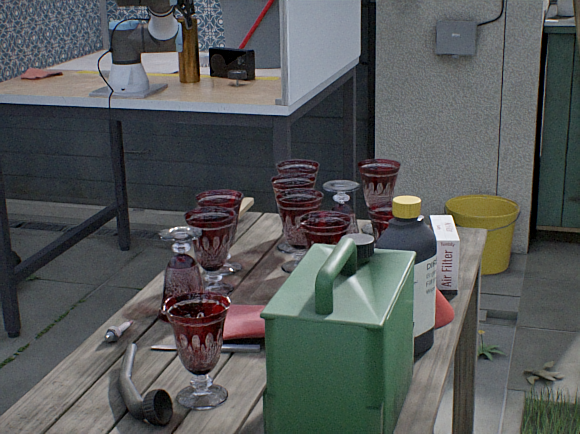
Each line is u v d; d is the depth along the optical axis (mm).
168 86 3027
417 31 3780
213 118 2798
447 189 3951
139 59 2904
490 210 3886
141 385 1346
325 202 4304
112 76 2895
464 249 1841
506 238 3694
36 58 3350
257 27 3245
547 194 3969
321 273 1101
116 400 1307
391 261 1263
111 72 2911
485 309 3425
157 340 1483
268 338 1127
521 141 3804
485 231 1938
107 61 3520
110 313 3443
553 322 3303
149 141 4452
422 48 3796
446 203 3795
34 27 3323
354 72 3554
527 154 3814
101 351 1451
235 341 1475
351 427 1125
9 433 1230
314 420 1137
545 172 3942
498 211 3867
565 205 3963
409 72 3841
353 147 3630
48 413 1277
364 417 1118
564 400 2748
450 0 3707
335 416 1127
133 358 1380
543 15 3786
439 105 3849
